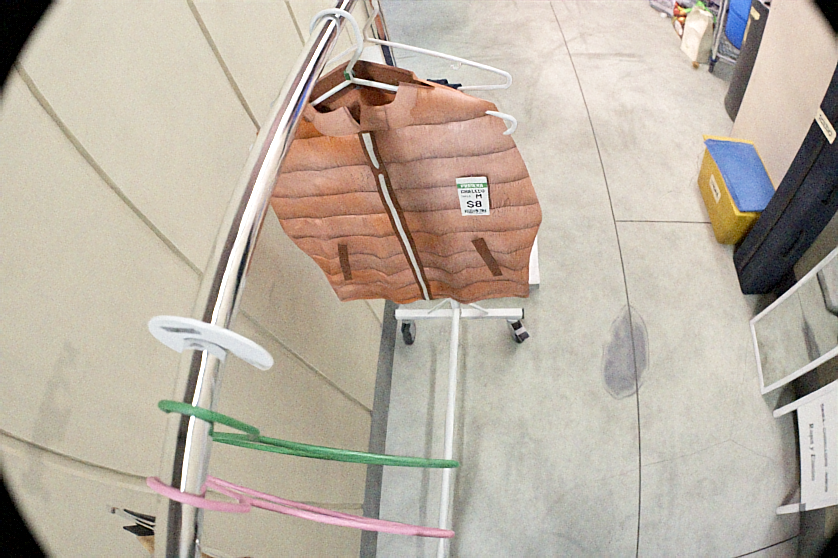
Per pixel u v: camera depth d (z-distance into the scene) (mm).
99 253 390
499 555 1295
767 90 1369
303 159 621
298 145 597
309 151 607
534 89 2388
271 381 803
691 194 1866
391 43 564
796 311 1184
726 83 2253
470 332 1729
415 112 535
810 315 1095
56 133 304
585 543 1258
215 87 598
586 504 1330
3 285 243
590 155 2072
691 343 1532
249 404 717
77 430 329
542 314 1714
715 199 1678
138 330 458
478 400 1592
